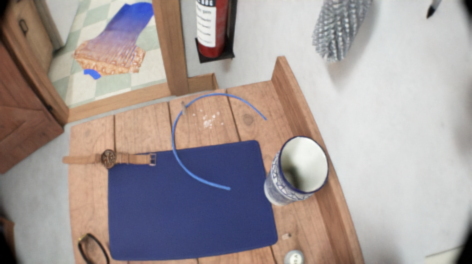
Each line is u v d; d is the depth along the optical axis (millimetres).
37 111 1011
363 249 291
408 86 187
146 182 387
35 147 1181
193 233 355
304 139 334
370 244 274
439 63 139
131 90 1514
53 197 1093
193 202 379
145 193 377
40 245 919
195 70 1392
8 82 742
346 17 191
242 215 376
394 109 214
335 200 333
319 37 234
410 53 174
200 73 1428
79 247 300
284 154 358
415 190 189
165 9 967
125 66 1604
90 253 313
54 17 1400
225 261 341
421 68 164
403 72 190
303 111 402
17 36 709
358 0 177
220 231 360
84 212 346
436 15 127
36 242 919
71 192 359
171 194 382
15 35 693
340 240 324
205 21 718
